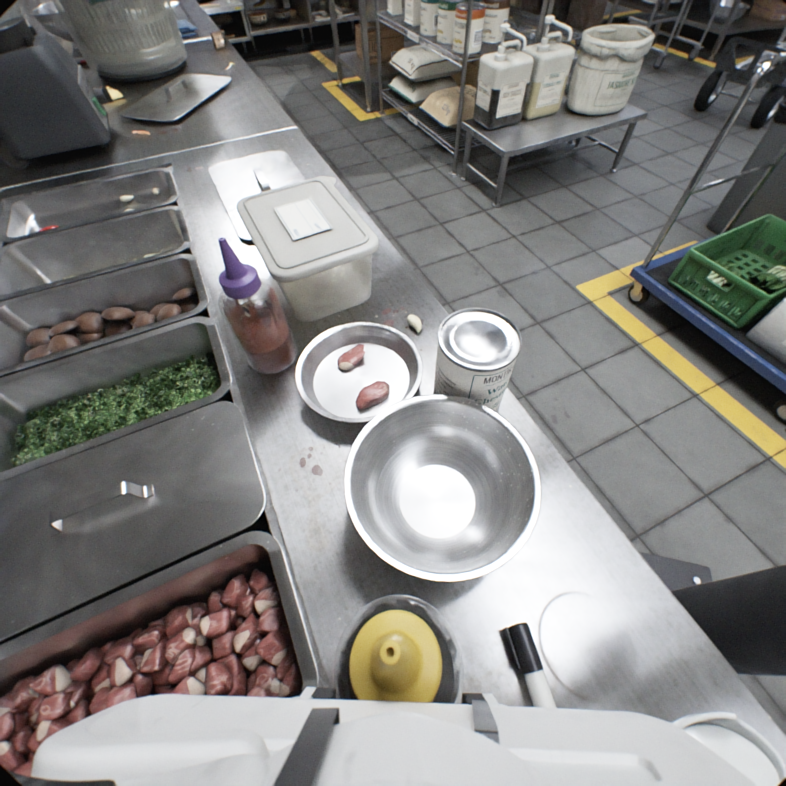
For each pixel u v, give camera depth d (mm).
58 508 390
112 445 460
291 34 4494
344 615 353
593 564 373
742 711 309
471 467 420
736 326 1462
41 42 783
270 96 1090
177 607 406
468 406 399
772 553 1177
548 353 1648
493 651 335
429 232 2174
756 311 1389
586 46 2042
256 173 766
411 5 2365
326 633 345
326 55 4032
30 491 429
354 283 618
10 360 593
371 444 392
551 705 301
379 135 2913
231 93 1109
